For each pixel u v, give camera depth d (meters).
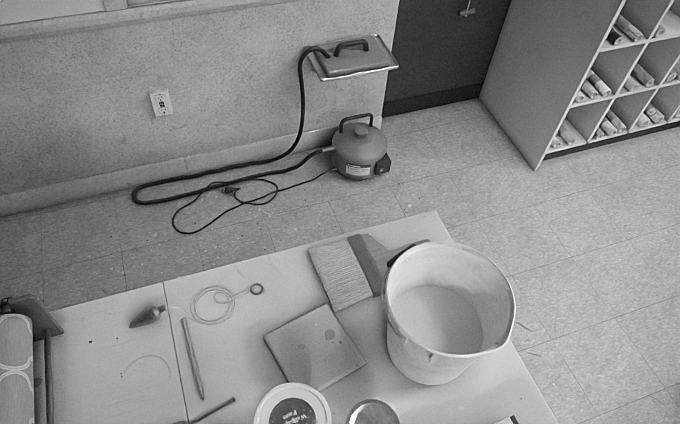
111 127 2.147
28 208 2.306
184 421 0.965
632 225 2.458
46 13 1.722
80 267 2.163
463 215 2.437
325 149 2.433
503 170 2.622
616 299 2.215
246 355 1.046
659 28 2.111
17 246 2.206
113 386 0.995
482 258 0.972
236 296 1.116
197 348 1.049
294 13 2.033
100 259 2.191
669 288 2.262
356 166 2.428
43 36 1.765
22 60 1.813
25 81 1.874
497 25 2.581
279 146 2.543
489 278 0.976
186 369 1.022
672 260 2.351
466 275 1.018
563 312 2.164
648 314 2.181
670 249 2.387
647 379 2.012
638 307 2.198
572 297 2.209
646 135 2.835
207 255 2.231
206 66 2.080
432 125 2.787
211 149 2.427
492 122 2.828
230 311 1.101
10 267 2.145
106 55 1.903
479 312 1.029
